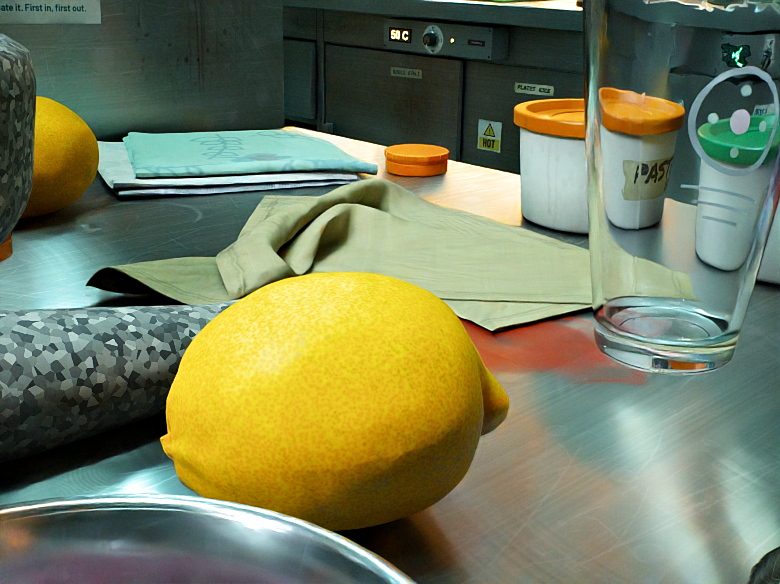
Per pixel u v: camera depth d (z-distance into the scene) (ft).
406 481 0.846
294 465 0.816
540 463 1.065
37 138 1.853
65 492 0.992
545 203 1.937
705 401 1.221
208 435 0.833
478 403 0.884
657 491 1.014
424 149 2.452
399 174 2.402
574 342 1.397
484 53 7.113
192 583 0.634
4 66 1.229
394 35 7.712
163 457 1.063
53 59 2.496
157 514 0.628
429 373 0.845
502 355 1.341
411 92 7.997
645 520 0.962
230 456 0.825
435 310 0.897
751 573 0.815
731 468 1.063
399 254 1.728
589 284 1.589
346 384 0.820
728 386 1.265
